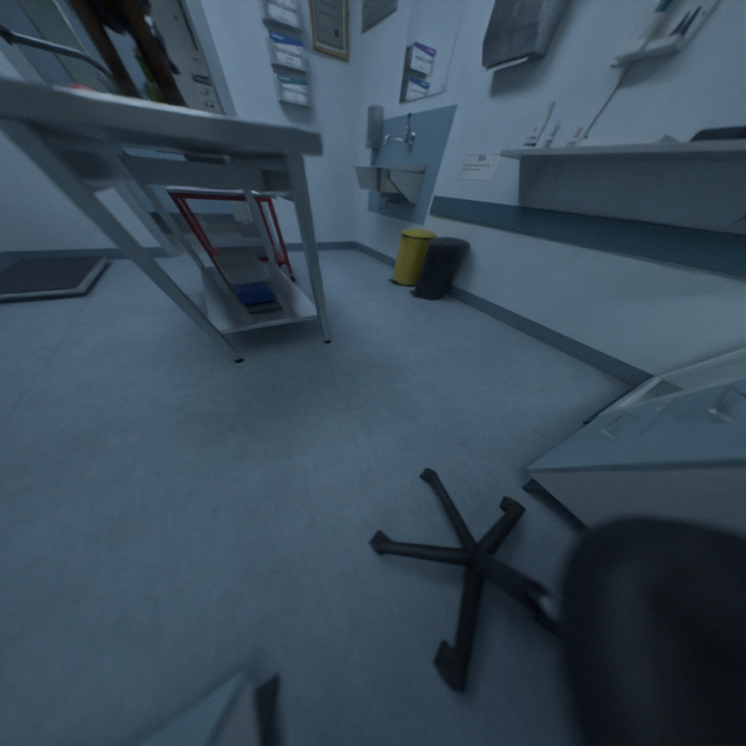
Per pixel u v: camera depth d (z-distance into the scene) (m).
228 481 0.596
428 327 1.322
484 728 0.348
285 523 0.533
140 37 0.446
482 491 0.623
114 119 0.328
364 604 0.441
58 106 0.303
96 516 0.518
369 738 0.335
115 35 1.526
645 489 0.364
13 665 0.361
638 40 0.624
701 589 0.136
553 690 0.380
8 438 0.642
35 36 1.428
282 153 0.481
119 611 0.412
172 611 0.417
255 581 0.455
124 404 0.759
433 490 0.615
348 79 1.524
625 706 0.106
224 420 0.738
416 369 1.013
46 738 0.318
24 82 0.282
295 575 0.466
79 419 0.704
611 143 0.666
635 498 0.384
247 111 1.459
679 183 0.700
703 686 0.108
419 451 0.703
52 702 0.339
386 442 0.719
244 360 0.977
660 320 0.865
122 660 0.372
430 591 0.462
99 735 0.323
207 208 2.505
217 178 0.653
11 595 0.418
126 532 0.500
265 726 0.304
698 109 0.624
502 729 0.349
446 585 0.470
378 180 1.405
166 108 0.339
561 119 0.845
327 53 1.389
